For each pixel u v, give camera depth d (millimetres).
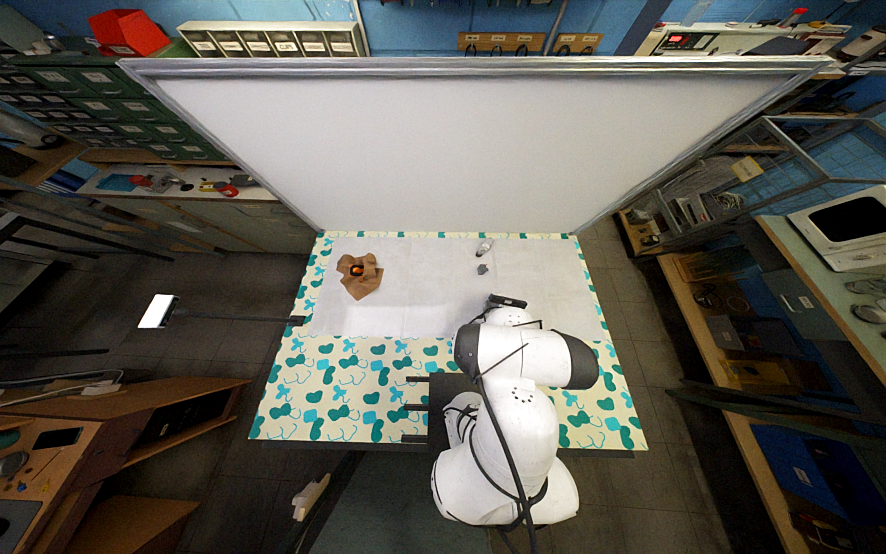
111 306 1662
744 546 1058
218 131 518
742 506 1123
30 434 747
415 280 907
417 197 761
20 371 1455
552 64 365
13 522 645
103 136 996
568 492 317
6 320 1605
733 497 1138
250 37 692
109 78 680
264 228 1335
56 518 717
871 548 851
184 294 1702
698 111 451
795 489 902
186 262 1837
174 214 1215
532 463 232
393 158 590
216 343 1527
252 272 1786
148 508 1094
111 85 700
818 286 904
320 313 845
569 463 1209
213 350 1505
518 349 282
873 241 841
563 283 894
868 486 861
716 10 1614
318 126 500
